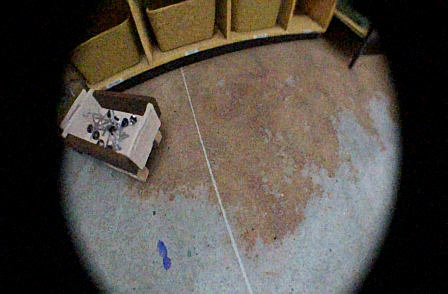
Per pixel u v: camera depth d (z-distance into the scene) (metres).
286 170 0.468
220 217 0.404
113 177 0.440
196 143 0.505
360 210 0.401
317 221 0.395
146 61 0.578
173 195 0.427
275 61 0.727
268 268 0.345
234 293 0.319
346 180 0.450
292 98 0.610
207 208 0.414
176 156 0.482
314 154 0.494
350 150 0.504
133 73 0.555
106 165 0.458
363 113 0.599
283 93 0.621
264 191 0.438
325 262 0.343
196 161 0.476
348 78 0.717
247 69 0.685
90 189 0.415
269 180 0.453
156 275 0.328
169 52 0.603
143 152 0.339
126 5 0.550
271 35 0.715
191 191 0.434
